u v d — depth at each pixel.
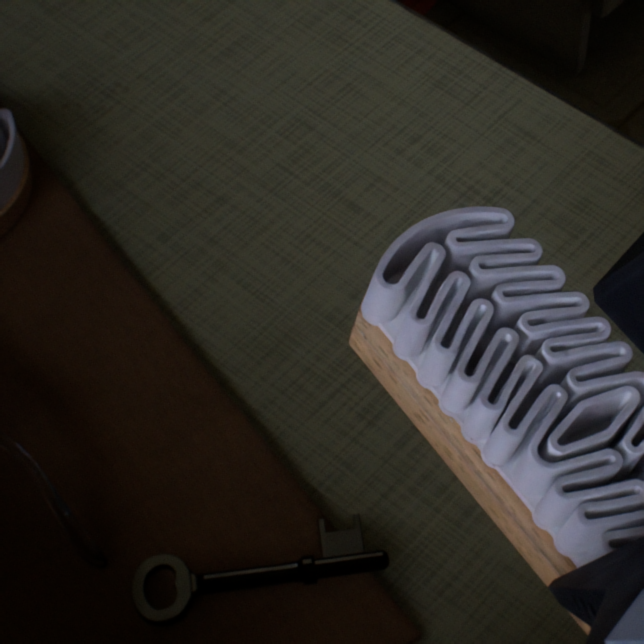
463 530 0.486
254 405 0.510
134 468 0.487
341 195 0.568
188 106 0.592
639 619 0.276
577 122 0.598
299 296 0.539
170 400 0.503
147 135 0.581
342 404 0.512
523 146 0.589
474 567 0.478
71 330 0.518
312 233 0.557
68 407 0.499
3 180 0.529
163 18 0.621
